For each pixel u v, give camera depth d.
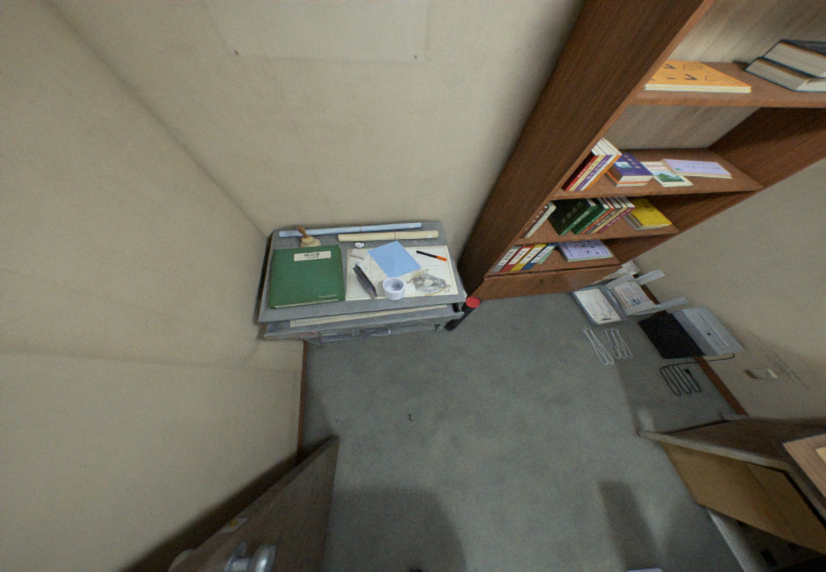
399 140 0.851
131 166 0.595
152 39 0.543
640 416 1.505
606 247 1.581
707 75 0.608
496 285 1.523
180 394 0.641
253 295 1.053
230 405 0.820
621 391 1.578
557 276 1.518
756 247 1.376
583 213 0.971
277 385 1.150
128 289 0.549
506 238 1.086
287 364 1.285
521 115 0.825
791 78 0.624
